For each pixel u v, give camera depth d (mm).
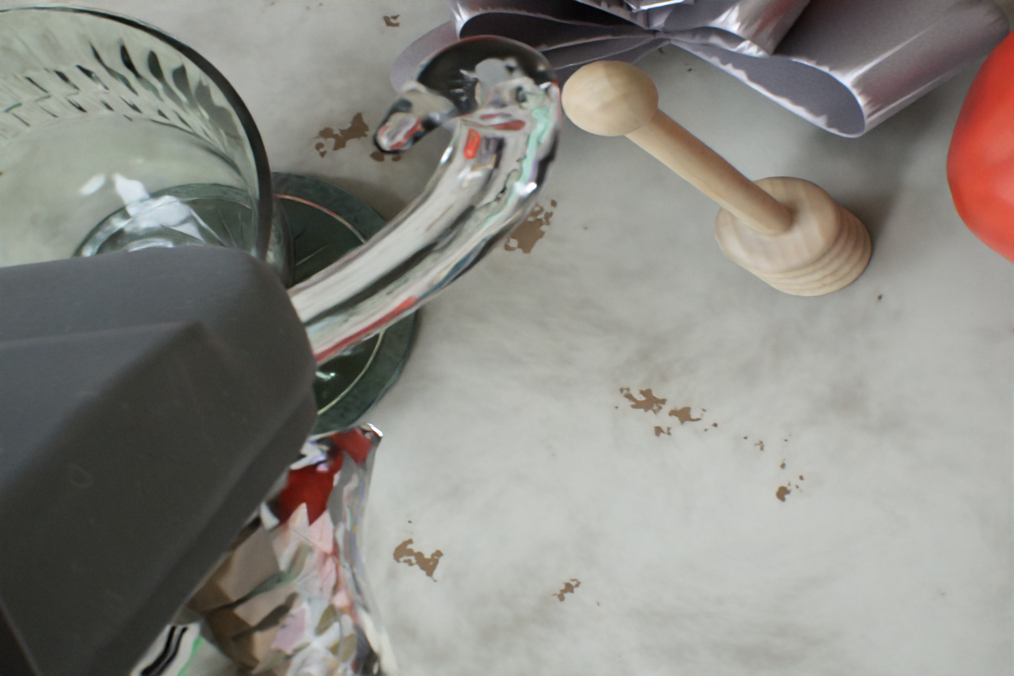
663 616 382
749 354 388
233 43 442
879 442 376
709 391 389
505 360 404
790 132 396
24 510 92
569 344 400
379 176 423
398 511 404
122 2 454
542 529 393
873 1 379
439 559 399
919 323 379
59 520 94
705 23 372
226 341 115
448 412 405
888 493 373
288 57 436
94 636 95
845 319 383
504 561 394
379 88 427
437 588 398
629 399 394
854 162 390
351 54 432
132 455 101
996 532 365
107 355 108
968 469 370
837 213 363
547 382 400
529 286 406
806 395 382
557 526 392
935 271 380
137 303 121
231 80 440
